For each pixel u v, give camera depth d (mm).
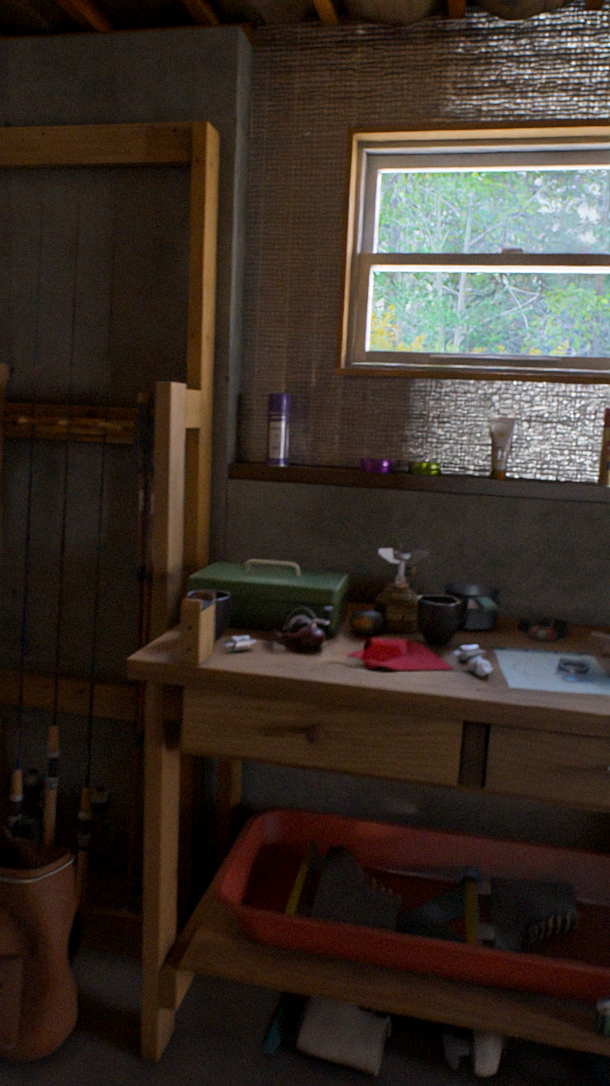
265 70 1941
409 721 1367
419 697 1332
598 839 1934
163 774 1509
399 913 1746
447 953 1517
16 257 2031
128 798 2199
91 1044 1650
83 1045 1647
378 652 1483
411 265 1987
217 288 1932
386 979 1554
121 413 1989
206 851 2172
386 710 1373
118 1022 1713
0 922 1570
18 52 1950
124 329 1998
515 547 1872
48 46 1932
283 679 1380
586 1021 1468
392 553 1715
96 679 2165
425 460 2001
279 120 1951
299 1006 1785
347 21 1884
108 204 1959
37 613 2174
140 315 1984
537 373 1959
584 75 1792
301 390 2038
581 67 1791
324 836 1946
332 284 1983
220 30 1840
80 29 2038
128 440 1996
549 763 1326
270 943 1612
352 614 1683
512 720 1306
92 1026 1699
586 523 1829
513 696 1334
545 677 1442
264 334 2035
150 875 1546
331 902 1660
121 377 2019
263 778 2102
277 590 1645
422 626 1608
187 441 1909
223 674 1403
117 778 2197
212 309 1914
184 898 2102
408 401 1989
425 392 1977
